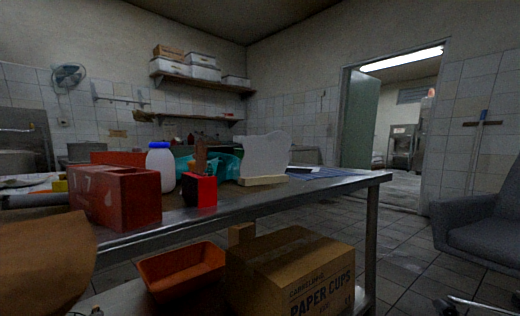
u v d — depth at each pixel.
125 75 3.095
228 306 0.932
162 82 3.380
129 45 3.100
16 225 0.363
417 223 2.295
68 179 0.437
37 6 2.610
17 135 2.580
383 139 6.269
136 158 0.735
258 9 3.082
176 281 1.083
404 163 5.988
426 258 1.664
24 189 0.618
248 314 0.833
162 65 3.055
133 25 3.114
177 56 3.183
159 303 0.945
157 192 0.370
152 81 3.298
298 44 3.425
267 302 0.750
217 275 1.053
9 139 2.552
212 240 1.847
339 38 2.990
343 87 3.049
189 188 0.475
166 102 3.440
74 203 0.435
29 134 2.628
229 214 0.438
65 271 0.282
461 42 2.231
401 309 1.193
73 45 2.779
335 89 3.067
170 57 3.134
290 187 0.640
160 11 3.200
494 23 2.104
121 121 3.114
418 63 4.534
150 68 3.217
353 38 2.870
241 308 0.864
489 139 2.145
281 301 0.702
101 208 0.370
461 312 1.209
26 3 2.567
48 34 2.661
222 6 3.032
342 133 3.188
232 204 0.477
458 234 0.976
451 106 2.289
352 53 2.886
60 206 0.479
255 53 4.070
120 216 0.336
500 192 1.216
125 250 0.332
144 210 0.358
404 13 2.512
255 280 0.788
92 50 2.880
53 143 2.747
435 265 1.585
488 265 0.915
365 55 2.783
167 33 3.371
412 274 1.472
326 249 0.921
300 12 3.154
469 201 1.087
